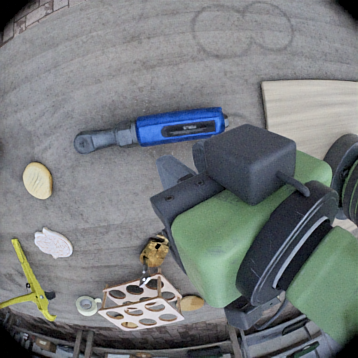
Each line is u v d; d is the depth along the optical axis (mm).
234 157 85
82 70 262
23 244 377
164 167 148
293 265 74
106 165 324
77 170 323
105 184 336
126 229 373
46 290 446
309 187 78
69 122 291
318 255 66
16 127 279
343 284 53
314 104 296
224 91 294
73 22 225
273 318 114
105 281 429
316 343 1461
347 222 416
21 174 314
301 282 67
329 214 86
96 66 263
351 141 291
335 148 315
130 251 395
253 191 83
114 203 351
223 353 1902
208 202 97
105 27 239
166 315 500
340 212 338
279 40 262
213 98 297
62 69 256
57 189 332
